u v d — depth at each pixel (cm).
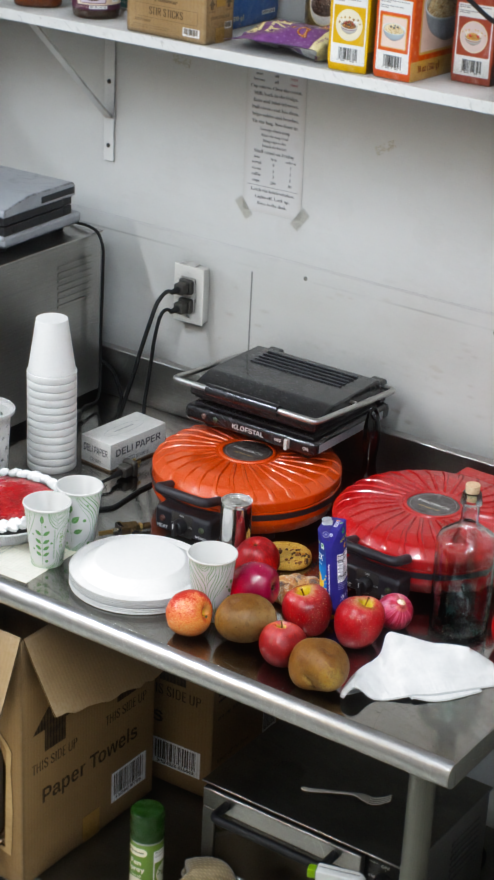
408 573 285.4
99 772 322.9
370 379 322.2
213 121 334.0
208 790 305.1
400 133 311.8
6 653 293.6
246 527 294.2
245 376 320.7
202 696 330.8
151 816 298.7
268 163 329.7
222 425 317.6
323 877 277.2
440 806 302.0
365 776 309.0
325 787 305.5
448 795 305.0
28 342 337.4
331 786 305.8
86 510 295.5
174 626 272.5
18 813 306.6
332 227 326.1
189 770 338.8
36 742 303.7
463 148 305.6
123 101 344.7
